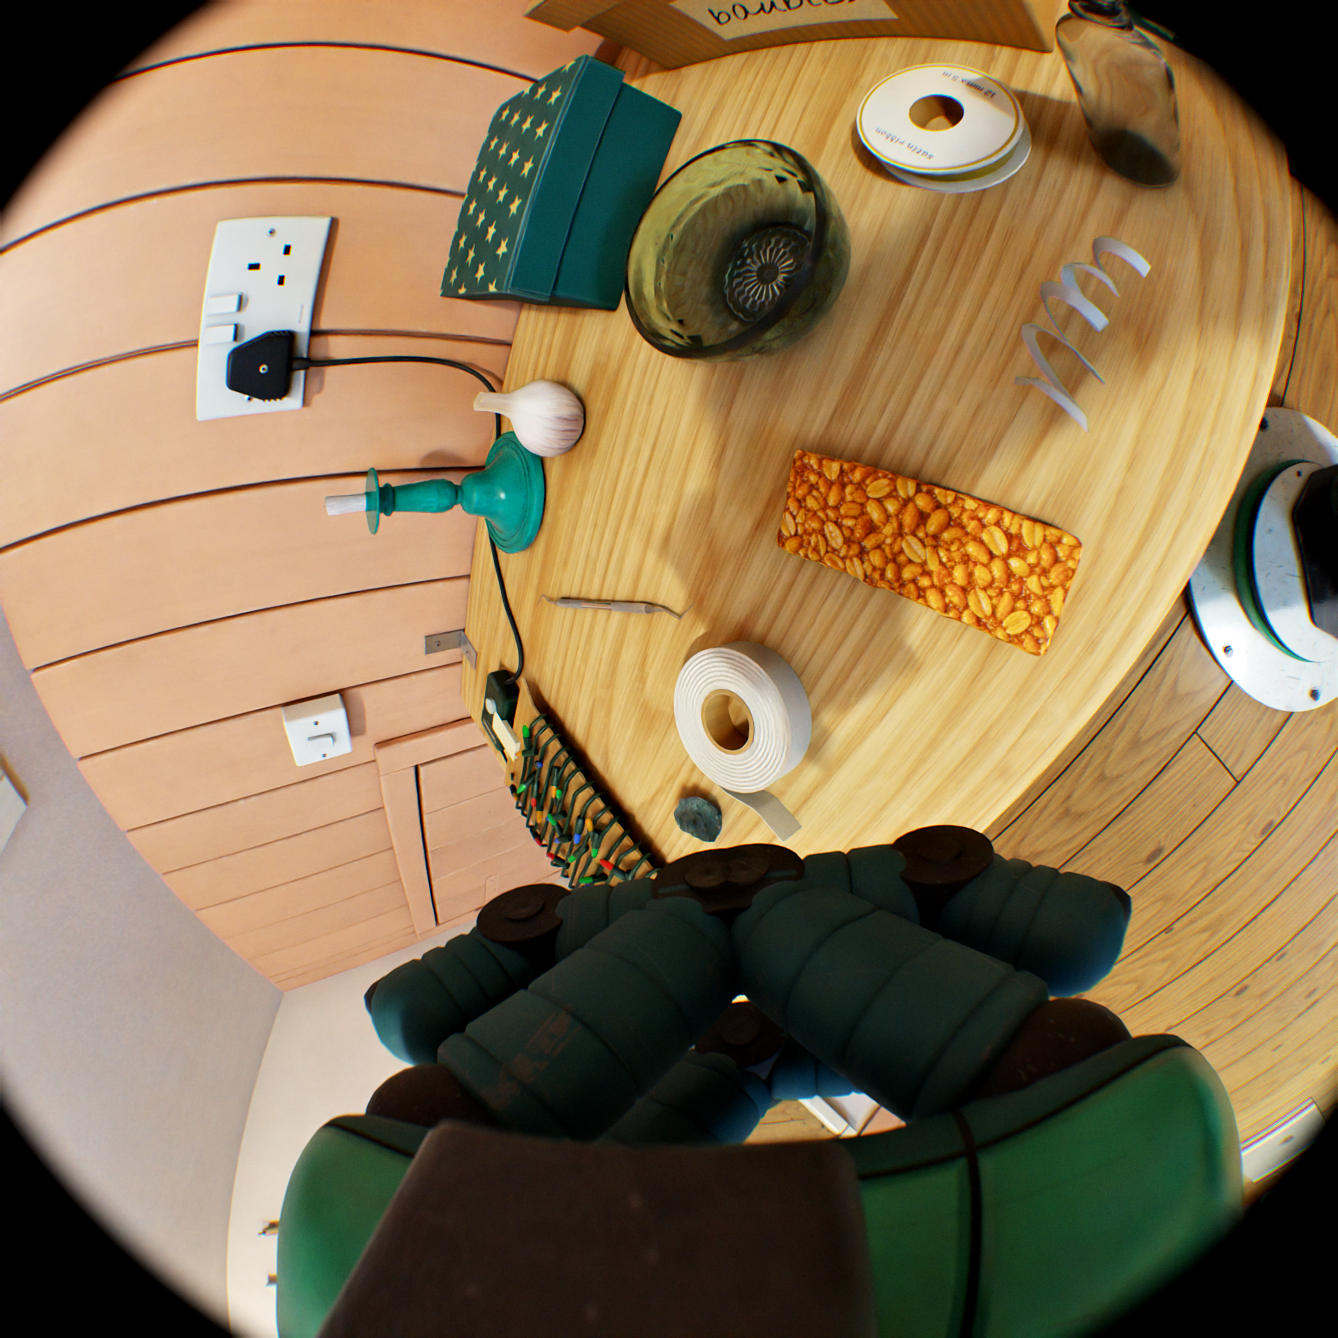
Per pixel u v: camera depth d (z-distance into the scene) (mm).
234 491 279
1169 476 97
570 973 51
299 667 416
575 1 87
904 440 167
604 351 278
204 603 304
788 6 78
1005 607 142
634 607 296
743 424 220
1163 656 549
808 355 186
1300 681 311
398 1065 724
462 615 528
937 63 72
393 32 91
